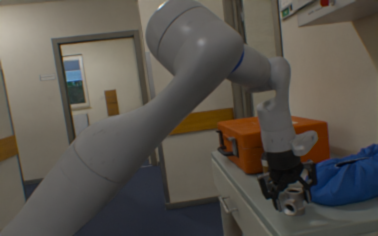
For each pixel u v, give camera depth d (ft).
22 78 14.454
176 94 1.171
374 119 3.300
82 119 26.169
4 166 8.549
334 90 3.979
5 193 8.413
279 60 2.062
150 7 9.065
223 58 1.162
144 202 10.583
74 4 14.377
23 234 1.336
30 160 14.854
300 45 4.733
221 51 1.138
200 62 1.127
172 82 1.165
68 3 14.346
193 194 9.755
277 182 2.383
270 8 8.904
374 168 2.650
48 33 14.382
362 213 2.400
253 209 2.875
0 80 8.965
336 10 2.684
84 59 26.024
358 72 3.457
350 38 3.516
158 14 1.203
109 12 14.574
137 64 15.127
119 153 1.241
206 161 9.694
